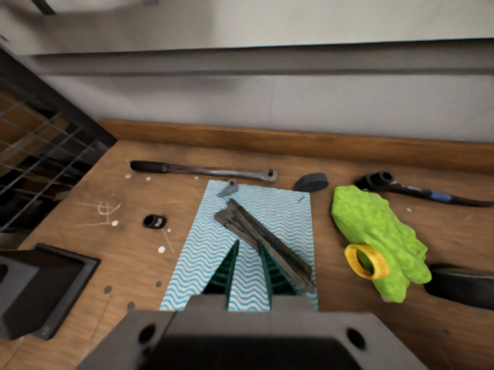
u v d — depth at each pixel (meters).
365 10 0.145
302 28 0.165
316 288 0.230
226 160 0.394
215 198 0.331
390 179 0.262
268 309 0.219
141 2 0.170
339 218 0.247
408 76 0.200
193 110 0.328
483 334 0.190
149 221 0.291
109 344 0.050
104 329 0.223
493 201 0.281
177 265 0.262
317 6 0.149
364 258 0.227
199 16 0.172
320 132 0.314
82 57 0.263
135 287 0.250
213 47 0.198
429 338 0.192
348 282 0.231
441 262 0.235
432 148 0.281
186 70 0.249
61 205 0.356
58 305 0.236
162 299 0.237
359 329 0.055
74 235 0.310
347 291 0.225
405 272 0.204
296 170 0.357
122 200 0.349
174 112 0.345
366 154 0.329
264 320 0.059
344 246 0.257
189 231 0.295
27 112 0.350
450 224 0.264
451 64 0.181
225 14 0.166
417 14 0.141
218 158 0.400
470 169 0.311
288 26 0.166
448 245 0.247
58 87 0.342
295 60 0.207
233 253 0.143
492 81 0.188
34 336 0.218
